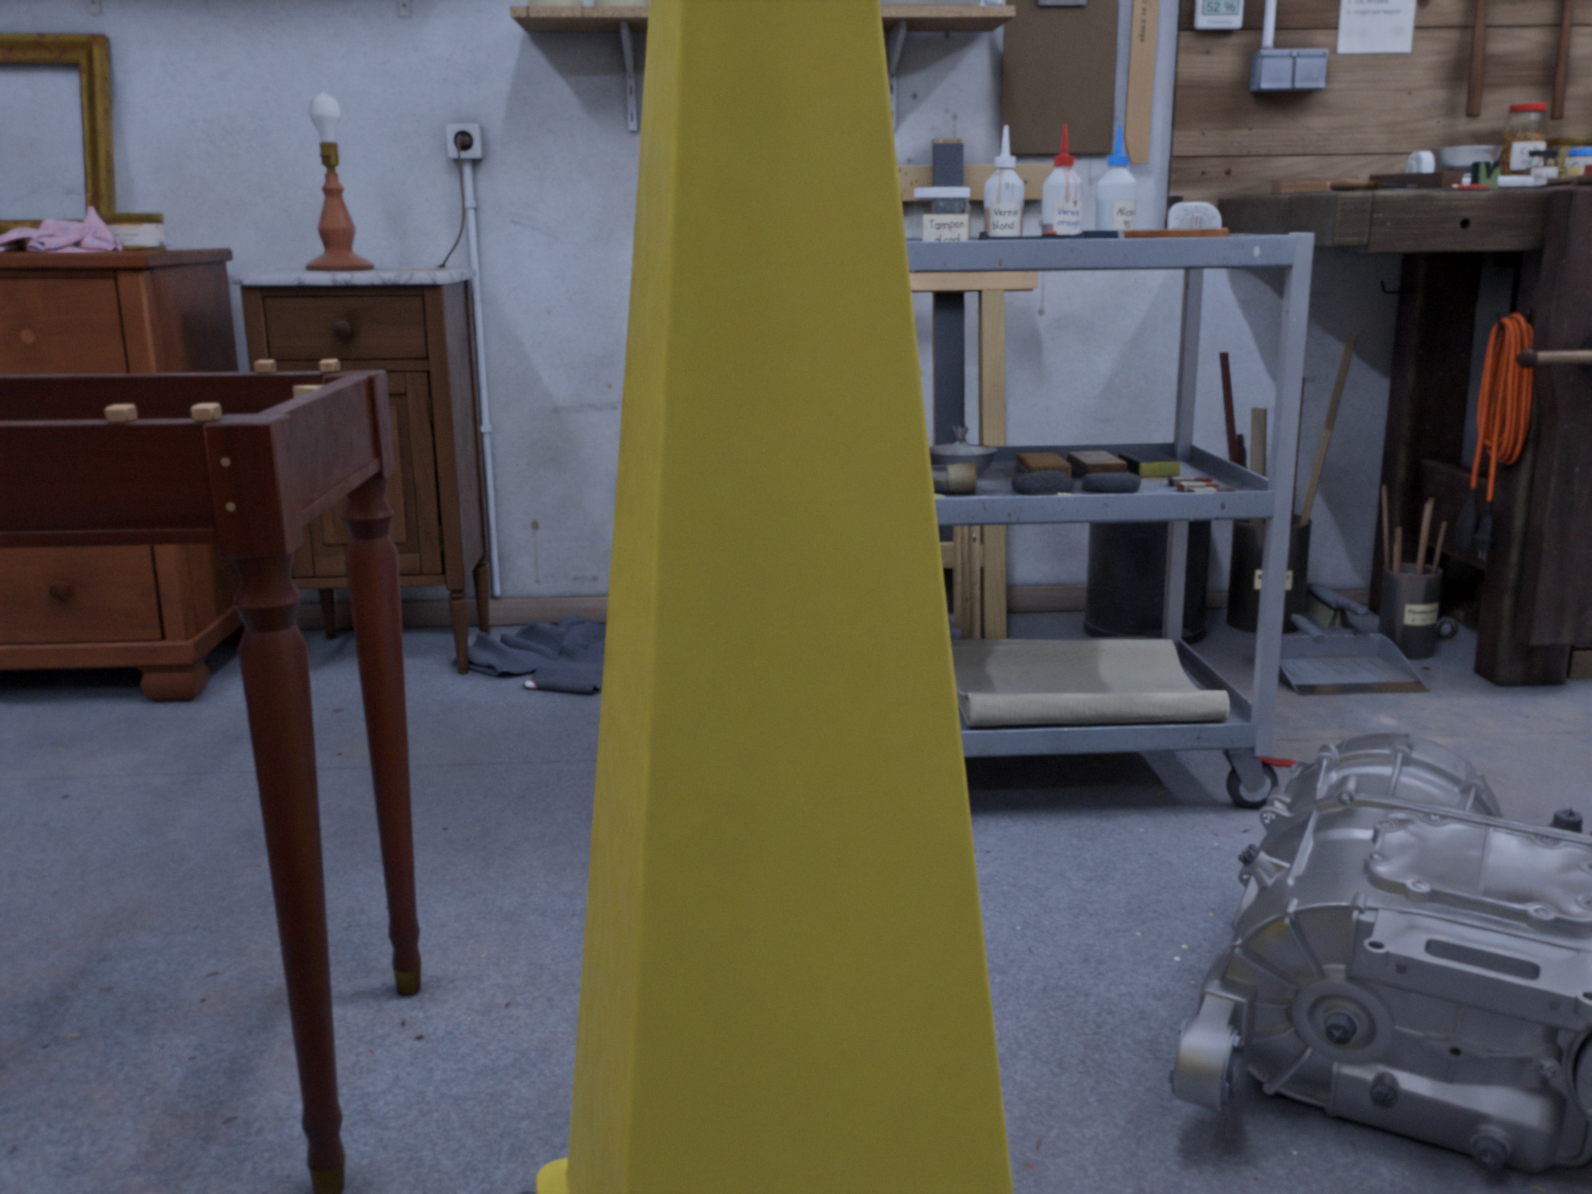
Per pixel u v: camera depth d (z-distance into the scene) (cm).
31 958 173.3
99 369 247.8
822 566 79.7
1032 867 194.2
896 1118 86.0
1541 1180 131.4
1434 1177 131.8
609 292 296.9
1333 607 303.7
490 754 237.3
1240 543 300.6
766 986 82.6
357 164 287.7
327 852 201.1
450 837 205.5
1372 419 313.5
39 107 281.7
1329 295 306.1
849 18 75.6
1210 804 214.5
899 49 278.4
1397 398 302.3
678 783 79.5
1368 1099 136.3
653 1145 82.4
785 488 78.5
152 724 253.3
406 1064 150.4
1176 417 238.5
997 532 291.5
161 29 279.5
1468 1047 130.1
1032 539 315.8
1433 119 296.0
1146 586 288.5
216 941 176.7
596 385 301.6
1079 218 219.8
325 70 283.0
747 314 76.5
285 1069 149.9
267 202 288.6
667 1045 81.7
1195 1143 136.5
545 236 293.4
